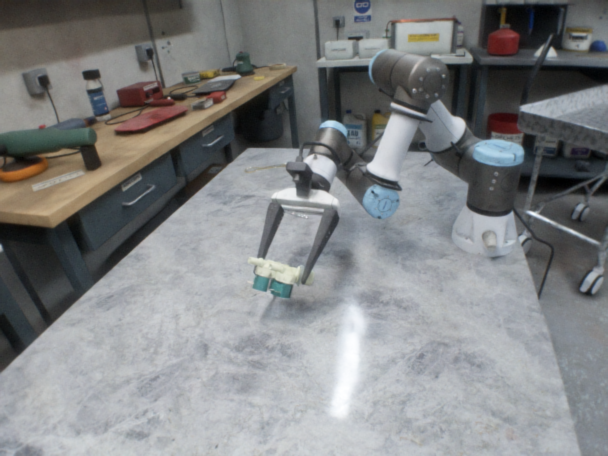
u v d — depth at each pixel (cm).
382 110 306.2
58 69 147.8
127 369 56.9
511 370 50.5
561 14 217.8
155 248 86.7
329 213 62.9
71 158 116.9
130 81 189.2
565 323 152.4
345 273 72.8
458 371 51.5
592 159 254.4
